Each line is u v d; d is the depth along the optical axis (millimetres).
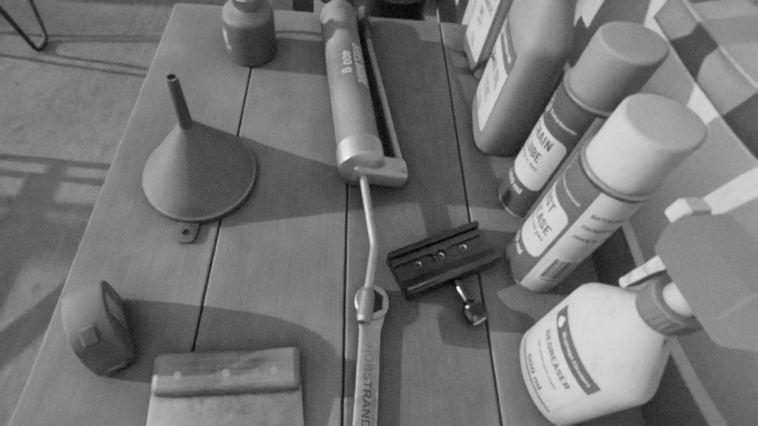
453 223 516
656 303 273
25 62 1933
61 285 1385
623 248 448
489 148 566
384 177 514
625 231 449
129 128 572
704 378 455
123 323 408
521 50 460
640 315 287
